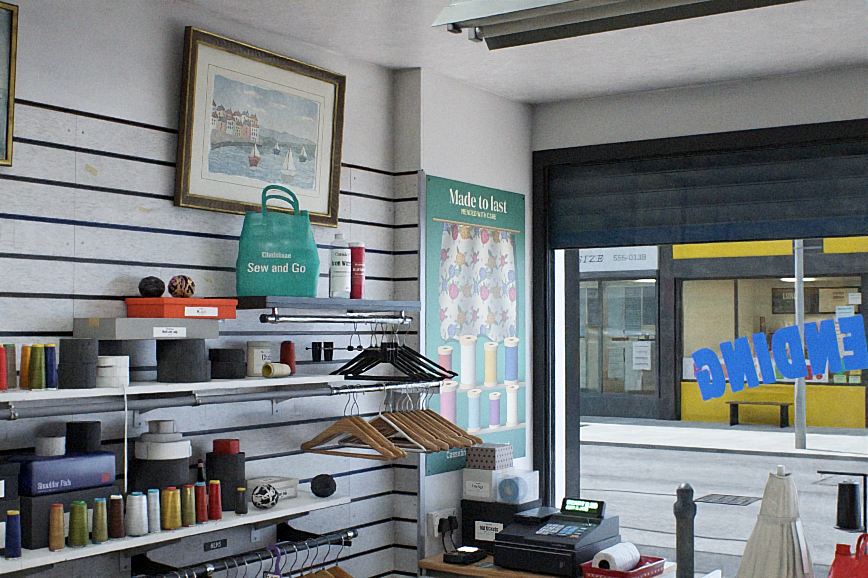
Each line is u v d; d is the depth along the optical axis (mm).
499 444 4317
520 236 4718
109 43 3053
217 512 3061
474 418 4382
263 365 3315
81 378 2689
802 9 3342
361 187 4002
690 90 4424
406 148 4144
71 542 2670
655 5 1822
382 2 3293
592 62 4034
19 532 2538
